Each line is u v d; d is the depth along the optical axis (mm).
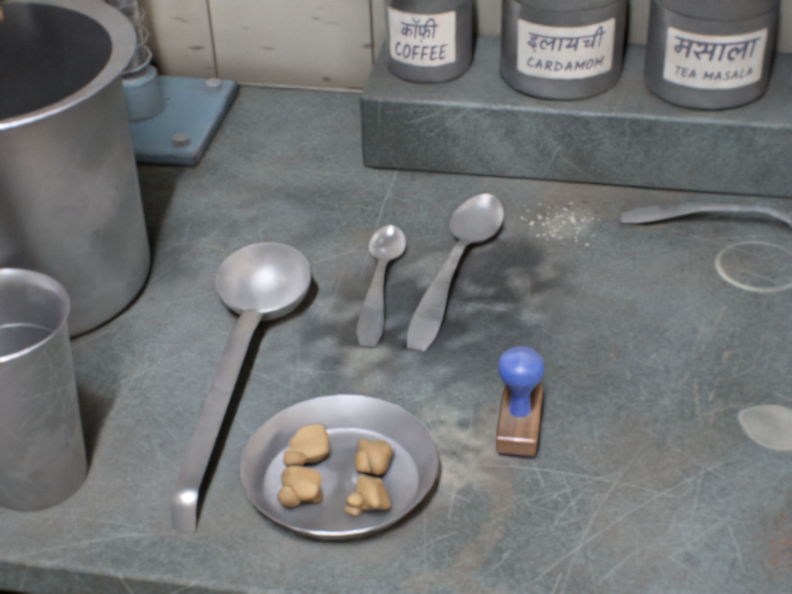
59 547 834
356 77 1257
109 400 940
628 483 864
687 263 1046
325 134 1212
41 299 835
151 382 953
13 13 1007
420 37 1107
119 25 961
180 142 1172
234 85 1260
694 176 1111
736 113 1085
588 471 874
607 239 1074
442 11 1095
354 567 816
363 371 957
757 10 1038
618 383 939
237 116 1241
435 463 854
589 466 877
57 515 856
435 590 800
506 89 1125
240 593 807
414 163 1153
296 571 814
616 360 959
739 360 955
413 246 1074
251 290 1024
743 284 1024
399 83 1138
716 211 1101
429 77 1129
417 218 1104
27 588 842
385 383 946
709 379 940
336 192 1138
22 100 1051
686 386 935
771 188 1106
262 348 979
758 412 913
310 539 834
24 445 818
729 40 1047
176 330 998
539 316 1000
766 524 834
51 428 822
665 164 1109
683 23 1050
